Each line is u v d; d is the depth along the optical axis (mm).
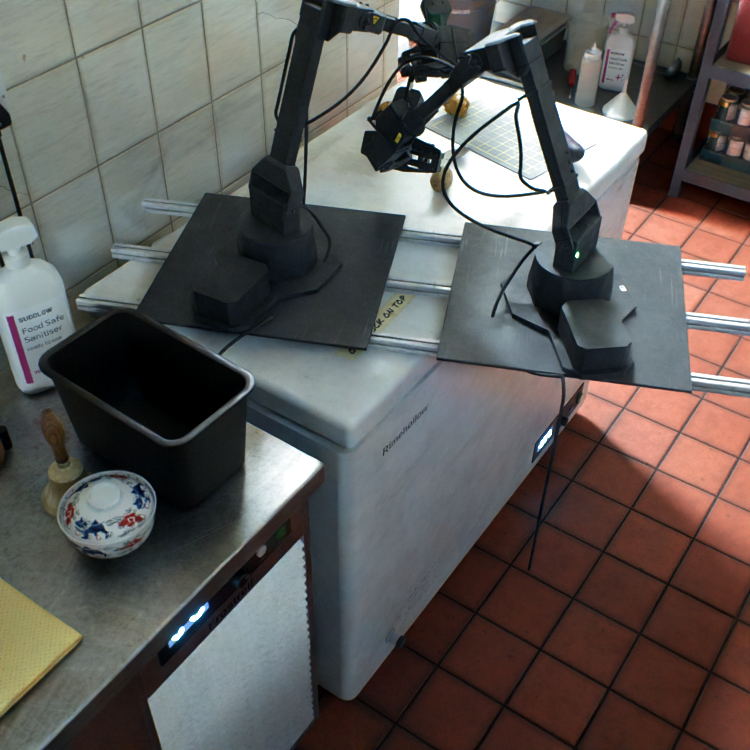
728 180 3306
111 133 1737
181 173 1938
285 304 1562
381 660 1994
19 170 1600
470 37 1664
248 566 1332
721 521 2363
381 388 1458
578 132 2045
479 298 1578
